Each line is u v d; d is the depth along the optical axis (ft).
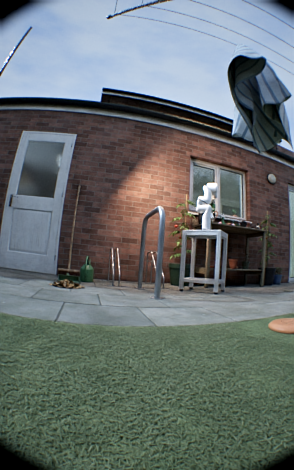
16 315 2.774
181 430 0.937
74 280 8.232
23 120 9.793
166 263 11.174
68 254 9.969
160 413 1.117
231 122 23.266
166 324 3.457
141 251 8.252
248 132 3.418
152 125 11.708
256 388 1.373
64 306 3.942
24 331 2.216
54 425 0.843
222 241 12.142
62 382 1.347
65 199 10.150
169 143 11.863
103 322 3.256
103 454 0.693
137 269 10.765
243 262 11.216
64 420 0.916
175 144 11.956
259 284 11.867
